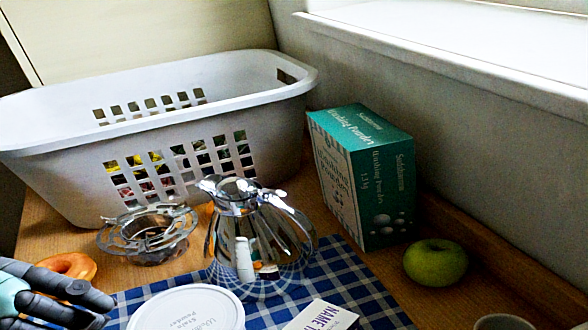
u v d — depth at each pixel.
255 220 0.618
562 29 0.611
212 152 0.842
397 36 0.678
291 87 0.803
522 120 0.516
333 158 0.704
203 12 1.080
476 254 0.673
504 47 0.568
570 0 0.672
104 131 0.722
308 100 1.138
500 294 0.624
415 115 0.716
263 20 1.134
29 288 0.350
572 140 0.465
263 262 0.627
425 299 0.631
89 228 0.878
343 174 0.685
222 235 0.623
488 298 0.620
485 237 0.637
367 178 0.652
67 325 0.352
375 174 0.652
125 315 0.665
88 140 0.720
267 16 1.133
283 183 0.955
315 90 1.067
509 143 0.550
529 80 0.460
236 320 0.481
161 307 0.507
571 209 0.502
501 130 0.554
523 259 0.590
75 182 0.782
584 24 0.621
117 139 0.757
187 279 0.720
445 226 0.723
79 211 0.834
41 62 1.023
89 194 0.807
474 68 0.517
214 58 1.077
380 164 0.645
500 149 0.569
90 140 0.721
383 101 0.792
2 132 0.867
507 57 0.532
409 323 0.594
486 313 0.598
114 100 1.039
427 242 0.642
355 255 0.724
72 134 0.719
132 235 0.798
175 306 0.507
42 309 0.344
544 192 0.529
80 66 1.053
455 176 0.682
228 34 1.124
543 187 0.528
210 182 0.646
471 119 0.596
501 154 0.571
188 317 0.491
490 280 0.649
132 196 0.843
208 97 1.103
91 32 1.025
